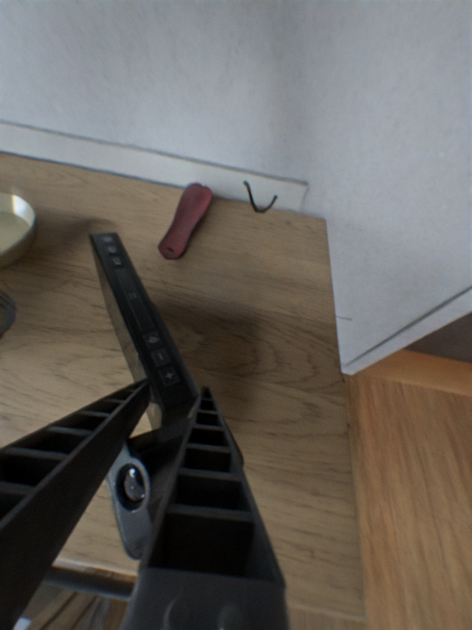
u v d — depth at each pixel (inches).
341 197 14.20
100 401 3.91
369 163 12.45
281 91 10.66
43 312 8.99
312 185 13.90
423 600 23.10
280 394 8.28
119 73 11.09
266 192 14.10
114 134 13.39
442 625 22.30
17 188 12.93
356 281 19.87
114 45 10.32
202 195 13.93
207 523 2.15
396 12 8.36
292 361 9.04
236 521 2.13
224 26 9.32
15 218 11.29
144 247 11.52
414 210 14.10
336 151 12.25
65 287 9.72
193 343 8.98
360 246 16.88
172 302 9.92
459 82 9.50
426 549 25.30
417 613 22.56
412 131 11.04
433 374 36.98
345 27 8.84
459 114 10.28
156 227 12.44
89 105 12.40
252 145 12.68
